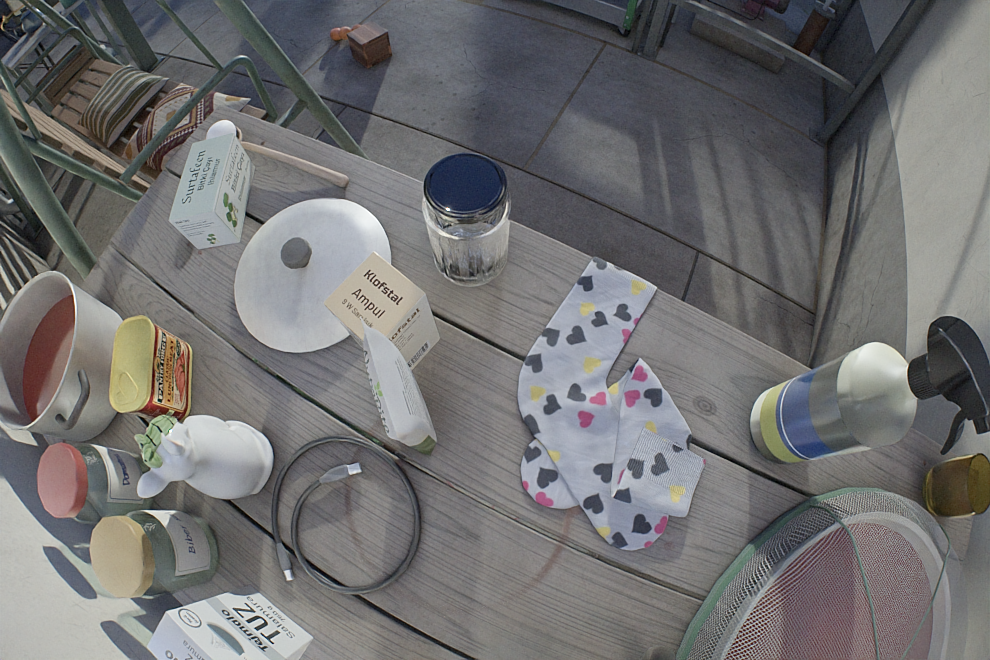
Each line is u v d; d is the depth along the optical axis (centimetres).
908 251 83.9
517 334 46.1
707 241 136.2
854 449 27.9
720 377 44.1
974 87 61.7
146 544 26.6
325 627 34.1
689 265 132.9
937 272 70.1
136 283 48.4
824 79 179.0
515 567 37.0
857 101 131.5
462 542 38.0
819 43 184.3
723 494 39.2
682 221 139.1
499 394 43.7
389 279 35.7
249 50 180.6
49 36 231.5
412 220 51.5
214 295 47.8
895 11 107.6
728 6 183.8
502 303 47.4
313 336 44.4
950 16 71.1
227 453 33.6
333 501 39.2
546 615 35.1
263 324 44.7
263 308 45.0
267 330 44.6
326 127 107.7
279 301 45.2
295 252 43.9
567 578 36.5
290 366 44.6
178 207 44.3
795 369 44.2
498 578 36.6
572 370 44.3
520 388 43.6
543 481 40.0
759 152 153.4
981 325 51.9
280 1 199.4
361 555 37.2
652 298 47.7
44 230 141.8
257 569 36.0
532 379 43.9
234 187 49.2
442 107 158.6
